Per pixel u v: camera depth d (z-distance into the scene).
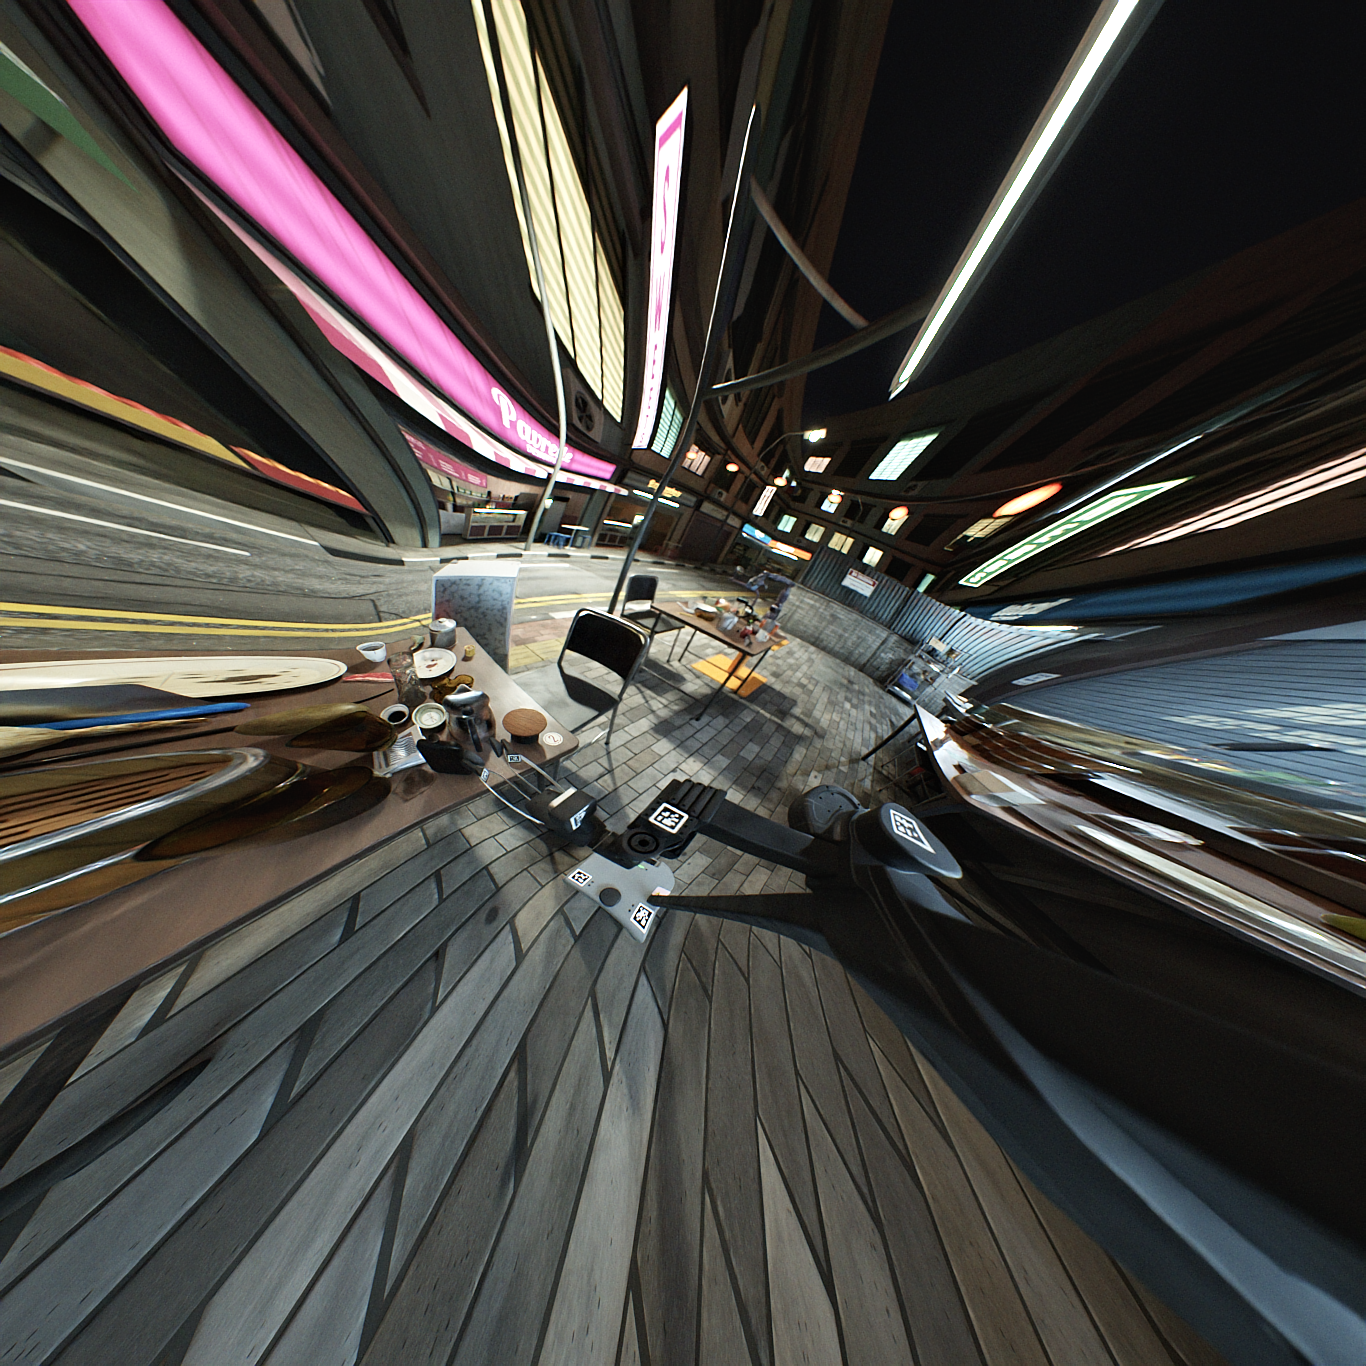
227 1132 0.494
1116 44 0.884
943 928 0.172
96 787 0.265
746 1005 0.638
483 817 0.869
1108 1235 0.160
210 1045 0.523
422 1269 0.474
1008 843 1.353
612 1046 0.555
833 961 0.756
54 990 0.235
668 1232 0.517
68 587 1.327
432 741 0.334
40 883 0.236
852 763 1.961
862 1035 0.693
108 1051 0.526
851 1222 0.578
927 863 0.194
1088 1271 0.667
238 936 0.577
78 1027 0.464
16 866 0.225
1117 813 1.025
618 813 1.139
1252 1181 0.131
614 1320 0.491
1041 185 0.976
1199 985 0.979
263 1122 0.498
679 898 0.511
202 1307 0.462
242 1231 0.473
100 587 1.365
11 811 0.255
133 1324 0.458
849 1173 0.598
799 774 1.700
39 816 0.251
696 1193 0.533
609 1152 0.521
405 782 0.349
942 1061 0.172
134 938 0.246
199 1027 0.530
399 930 0.579
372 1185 0.486
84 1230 0.476
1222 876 0.833
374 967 0.555
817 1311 0.540
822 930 0.204
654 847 0.228
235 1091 0.506
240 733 0.334
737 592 7.646
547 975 0.574
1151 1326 0.669
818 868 0.220
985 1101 0.166
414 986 0.546
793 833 0.260
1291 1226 0.132
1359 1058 0.904
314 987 0.544
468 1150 0.500
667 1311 0.502
